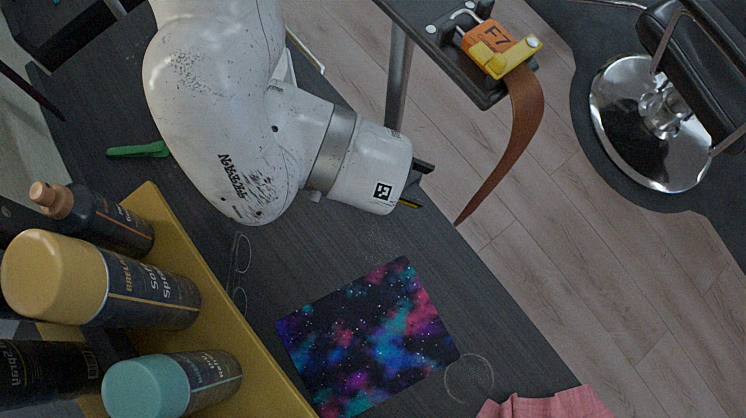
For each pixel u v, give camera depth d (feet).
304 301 2.041
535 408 1.906
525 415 1.885
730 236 4.842
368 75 5.382
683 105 4.460
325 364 1.968
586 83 5.330
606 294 4.739
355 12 5.611
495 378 1.951
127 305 1.001
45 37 2.434
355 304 2.031
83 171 2.039
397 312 2.021
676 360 4.531
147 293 1.097
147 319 1.138
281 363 1.976
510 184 5.047
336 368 1.964
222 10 0.849
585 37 5.503
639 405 4.424
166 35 0.823
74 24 2.501
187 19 0.837
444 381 1.952
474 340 1.994
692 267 4.790
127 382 0.842
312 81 2.303
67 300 0.775
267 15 0.930
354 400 1.930
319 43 5.499
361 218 2.130
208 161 0.975
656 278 4.769
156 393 0.839
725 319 4.624
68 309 0.791
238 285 2.059
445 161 5.115
